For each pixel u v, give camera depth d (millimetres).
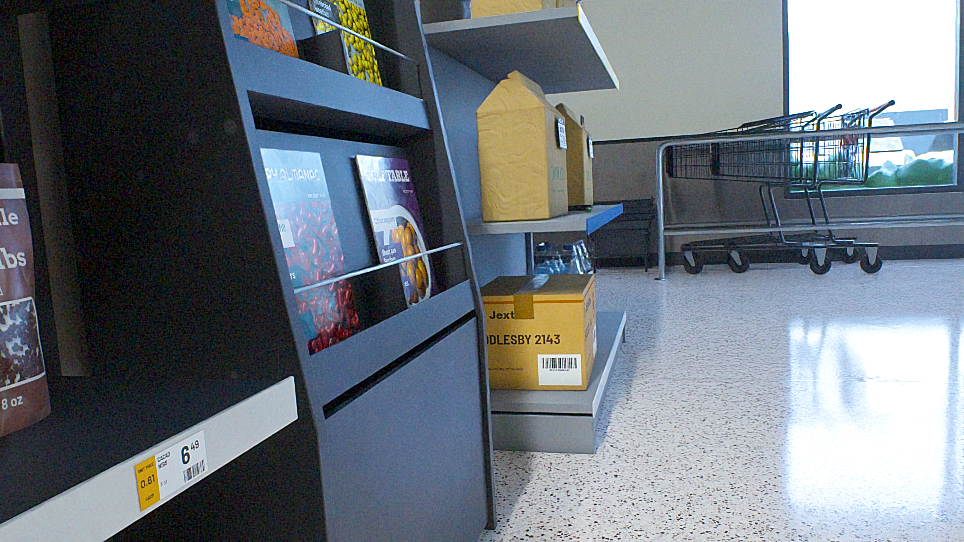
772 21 4803
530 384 1734
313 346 792
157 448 414
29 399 479
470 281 1218
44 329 612
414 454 919
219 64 625
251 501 680
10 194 498
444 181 1210
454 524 1077
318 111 845
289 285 652
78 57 663
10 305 475
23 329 479
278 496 671
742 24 4855
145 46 643
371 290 951
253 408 511
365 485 772
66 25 662
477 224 1639
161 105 647
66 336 726
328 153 926
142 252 674
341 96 874
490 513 1272
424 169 1216
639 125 5126
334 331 844
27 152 598
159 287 674
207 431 459
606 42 5106
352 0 1113
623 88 5119
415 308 955
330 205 896
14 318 474
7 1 549
